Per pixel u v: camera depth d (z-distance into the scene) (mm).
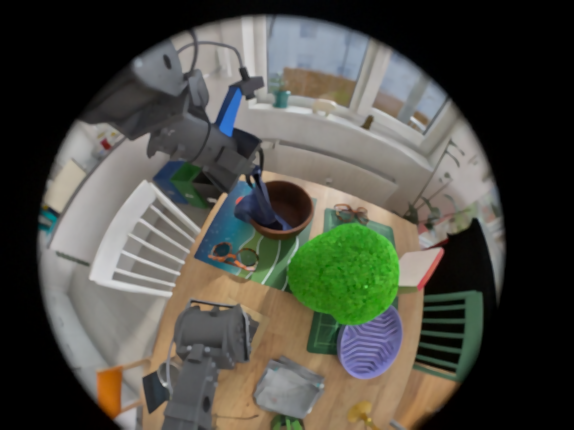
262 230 324
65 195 313
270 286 349
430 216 505
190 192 1076
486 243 218
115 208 762
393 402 192
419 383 604
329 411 213
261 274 360
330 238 232
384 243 188
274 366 271
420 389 566
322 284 208
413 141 442
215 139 130
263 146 718
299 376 255
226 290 345
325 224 414
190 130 104
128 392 533
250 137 150
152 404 157
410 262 304
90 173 439
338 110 525
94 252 637
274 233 319
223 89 466
